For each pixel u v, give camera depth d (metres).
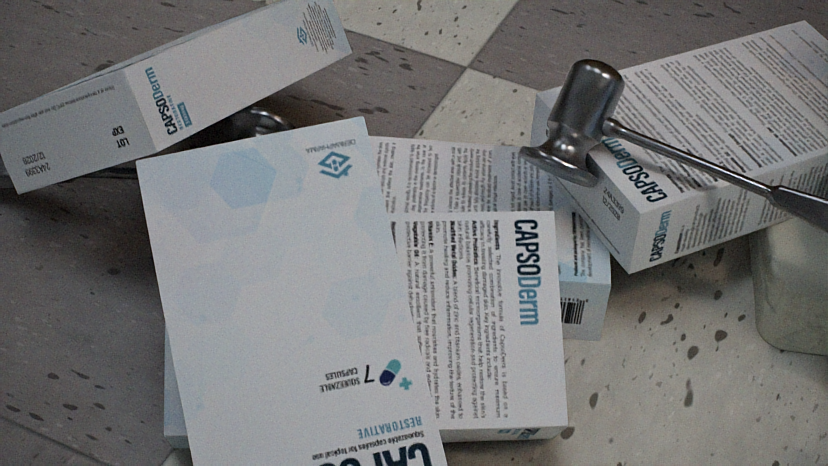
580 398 0.569
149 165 0.502
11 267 0.609
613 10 0.780
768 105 0.606
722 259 0.634
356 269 0.495
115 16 0.754
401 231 0.536
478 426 0.516
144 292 0.602
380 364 0.486
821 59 0.633
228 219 0.498
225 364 0.482
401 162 0.620
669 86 0.613
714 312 0.609
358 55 0.737
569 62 0.741
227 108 0.578
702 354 0.590
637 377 0.579
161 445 0.542
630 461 0.546
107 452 0.538
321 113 0.699
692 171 0.571
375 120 0.697
